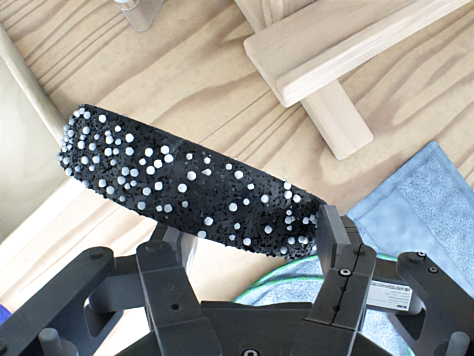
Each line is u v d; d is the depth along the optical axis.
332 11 0.227
